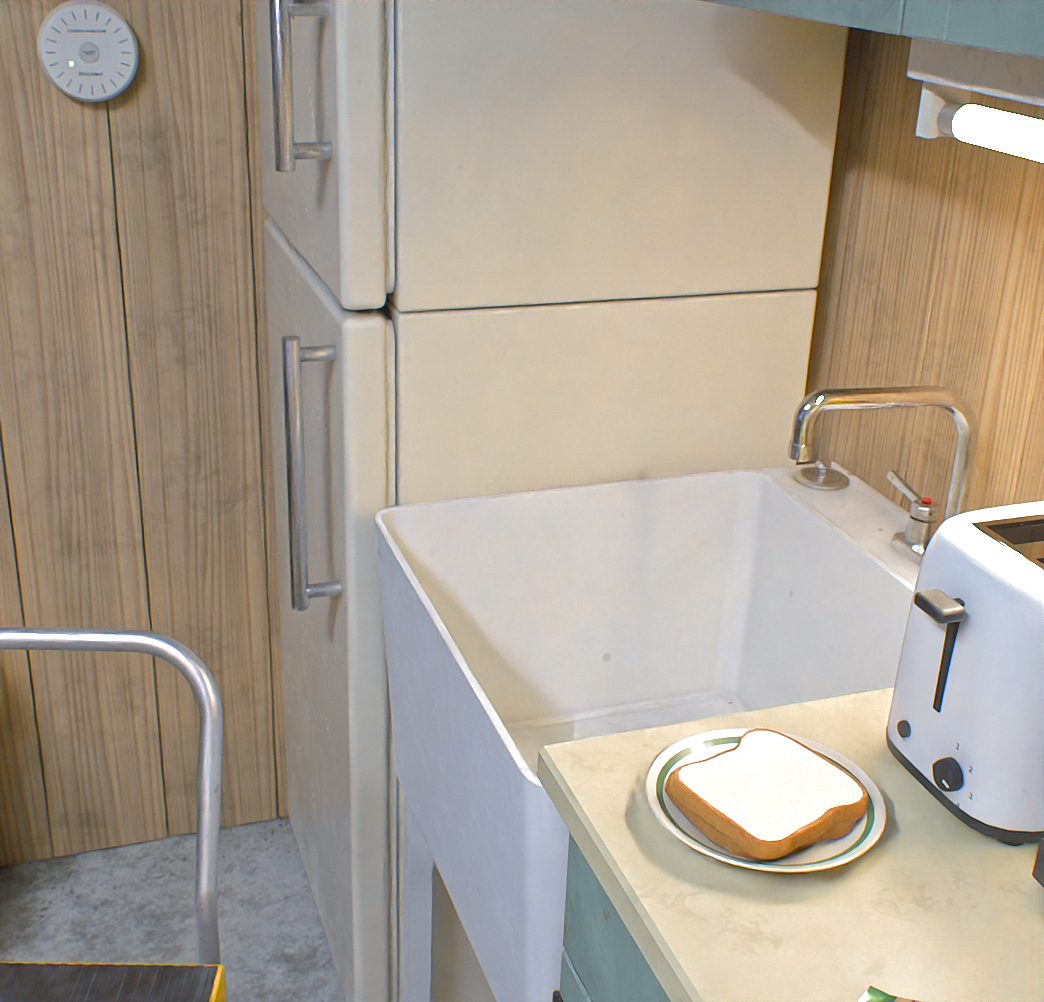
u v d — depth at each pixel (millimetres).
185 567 2198
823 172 1641
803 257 1678
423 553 1620
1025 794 938
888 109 1595
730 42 1539
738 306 1674
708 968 839
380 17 1404
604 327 1624
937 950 861
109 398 2052
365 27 1402
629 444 1698
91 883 2271
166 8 1871
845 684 1570
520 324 1587
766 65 1564
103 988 1186
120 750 2286
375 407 1567
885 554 1520
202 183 1976
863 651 1533
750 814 931
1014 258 1414
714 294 1667
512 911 1219
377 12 1400
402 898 1858
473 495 1653
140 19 1866
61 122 1883
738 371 1710
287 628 2162
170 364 2063
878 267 1646
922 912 893
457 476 1636
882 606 1494
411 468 1612
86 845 2334
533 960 1194
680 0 1501
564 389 1639
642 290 1622
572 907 1090
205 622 2247
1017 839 953
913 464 1619
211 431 2124
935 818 987
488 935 1327
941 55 1075
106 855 2338
